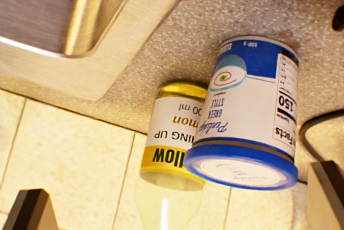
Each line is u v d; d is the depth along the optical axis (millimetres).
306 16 450
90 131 782
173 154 579
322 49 493
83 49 606
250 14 466
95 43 582
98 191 764
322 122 644
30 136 752
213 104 483
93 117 796
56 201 742
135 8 489
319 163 165
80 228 743
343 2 420
